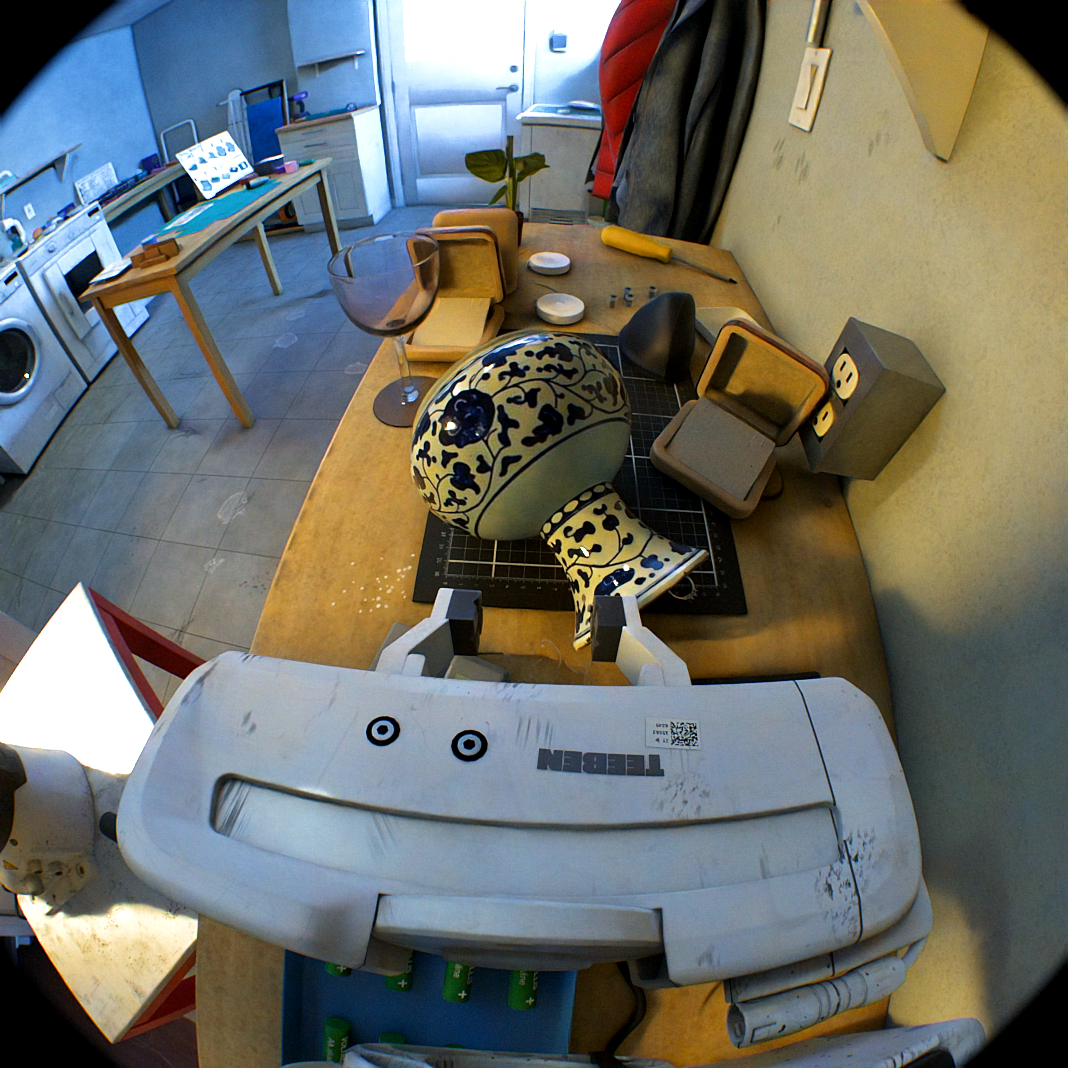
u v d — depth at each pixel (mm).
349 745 92
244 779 82
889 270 259
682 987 160
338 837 76
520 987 151
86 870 221
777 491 342
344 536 305
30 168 991
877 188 247
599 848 78
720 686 111
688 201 620
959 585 204
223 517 1360
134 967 183
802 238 392
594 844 78
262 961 152
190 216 1242
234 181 1438
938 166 170
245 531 1335
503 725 100
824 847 72
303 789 82
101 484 1426
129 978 173
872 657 266
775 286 472
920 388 222
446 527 308
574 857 76
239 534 1327
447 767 90
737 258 589
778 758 90
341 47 1710
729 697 106
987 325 170
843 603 289
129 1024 137
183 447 1535
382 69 1940
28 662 331
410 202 2914
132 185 1925
